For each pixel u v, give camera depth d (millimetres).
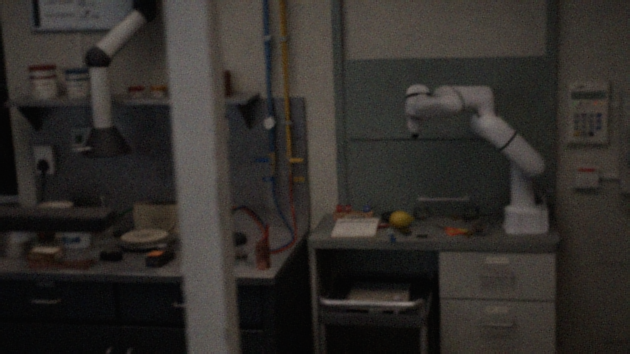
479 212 3678
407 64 3610
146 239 3575
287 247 3526
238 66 3742
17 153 3978
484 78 3572
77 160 3921
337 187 3773
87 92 3742
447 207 3695
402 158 3686
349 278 3762
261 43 3708
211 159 1346
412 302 3242
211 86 1325
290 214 3812
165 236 3604
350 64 3647
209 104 1330
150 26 3770
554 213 3622
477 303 3408
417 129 3355
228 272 1401
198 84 1327
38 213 1767
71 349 3449
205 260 1378
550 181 3601
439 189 3686
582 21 3488
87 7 3785
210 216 1363
